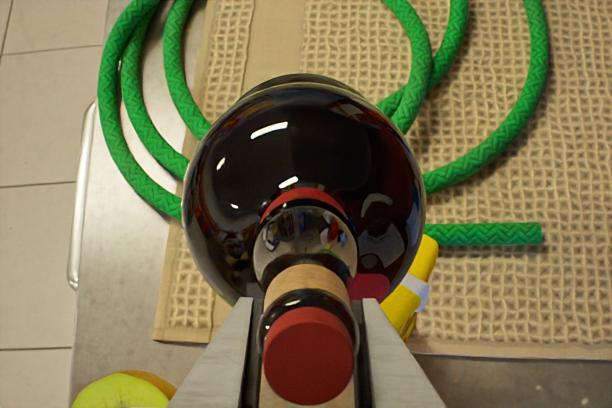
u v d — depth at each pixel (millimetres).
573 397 373
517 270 401
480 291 397
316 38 475
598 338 382
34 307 1360
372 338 124
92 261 422
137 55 471
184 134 450
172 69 460
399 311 287
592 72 452
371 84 457
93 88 1563
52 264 1395
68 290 1371
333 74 462
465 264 404
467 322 391
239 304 134
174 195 421
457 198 421
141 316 406
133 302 410
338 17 481
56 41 1625
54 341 1330
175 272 413
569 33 466
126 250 424
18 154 1505
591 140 432
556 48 461
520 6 477
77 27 1638
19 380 1302
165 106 464
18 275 1390
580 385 376
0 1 1691
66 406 1278
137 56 471
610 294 392
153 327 403
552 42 463
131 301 410
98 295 413
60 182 1473
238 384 111
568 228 409
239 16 486
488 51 463
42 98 1561
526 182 423
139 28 478
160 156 434
